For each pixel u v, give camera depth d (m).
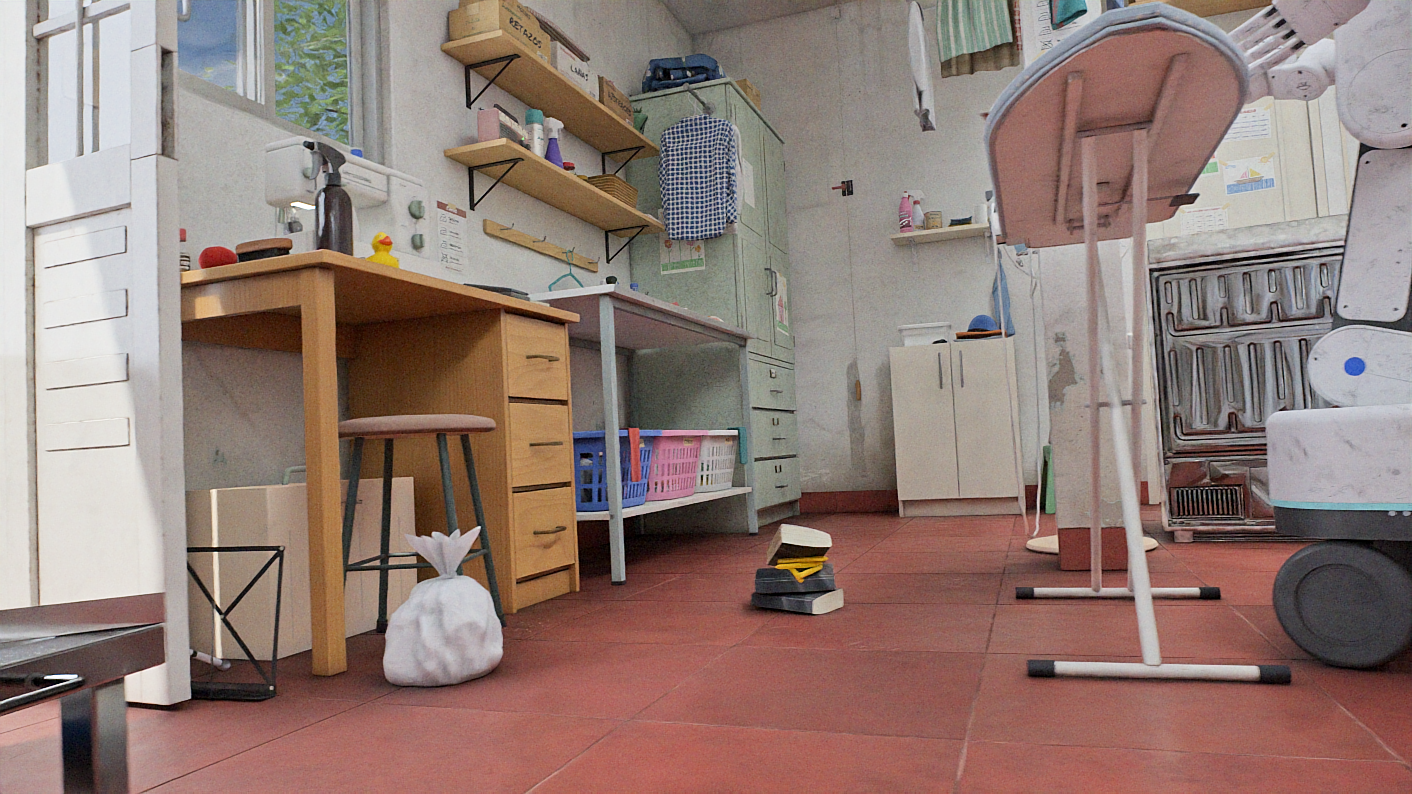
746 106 4.098
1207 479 2.708
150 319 1.386
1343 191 3.901
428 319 2.203
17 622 0.594
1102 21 1.037
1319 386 1.407
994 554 2.706
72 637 0.600
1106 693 1.223
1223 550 2.522
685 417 3.898
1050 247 2.349
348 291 1.835
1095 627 1.636
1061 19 2.302
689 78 4.021
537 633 1.852
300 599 1.777
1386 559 1.226
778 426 4.262
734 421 3.820
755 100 4.614
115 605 0.627
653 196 3.979
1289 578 1.311
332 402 1.596
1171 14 1.021
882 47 4.628
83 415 1.459
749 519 3.671
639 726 1.189
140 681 1.377
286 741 1.191
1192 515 2.729
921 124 3.839
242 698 1.407
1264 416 2.635
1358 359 1.367
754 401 3.921
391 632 1.472
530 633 1.855
